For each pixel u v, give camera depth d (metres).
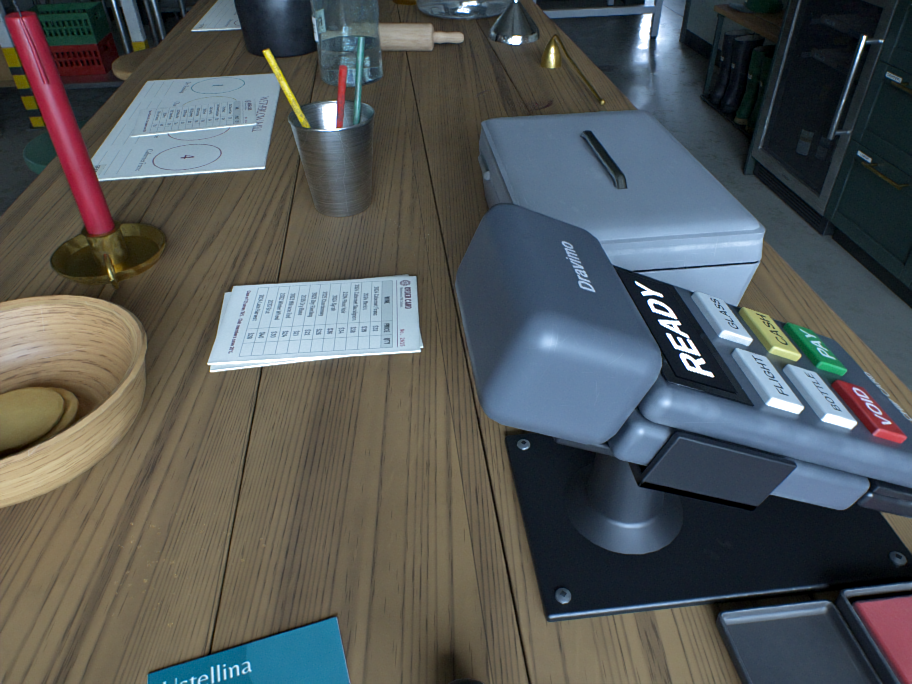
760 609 0.314
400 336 0.494
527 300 0.237
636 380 0.239
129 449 0.413
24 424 0.389
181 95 0.949
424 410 0.436
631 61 4.522
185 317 0.523
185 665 0.305
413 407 0.438
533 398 0.239
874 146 2.230
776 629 0.312
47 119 0.508
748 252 0.464
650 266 0.462
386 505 0.376
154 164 0.756
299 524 0.367
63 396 0.415
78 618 0.325
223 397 0.449
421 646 0.311
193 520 0.370
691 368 0.268
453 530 0.362
